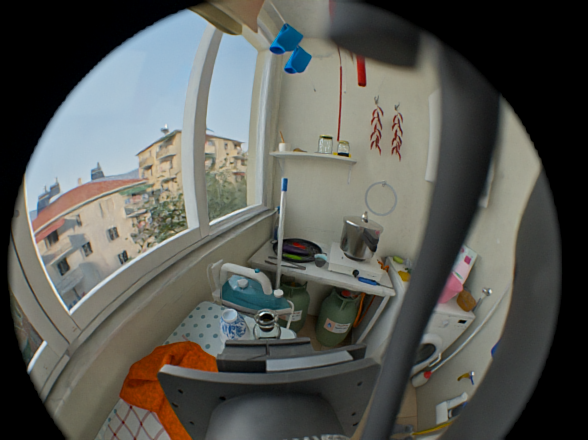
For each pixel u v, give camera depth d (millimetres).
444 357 650
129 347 266
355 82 463
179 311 478
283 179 611
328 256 1004
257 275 448
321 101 627
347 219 776
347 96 553
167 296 418
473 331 457
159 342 385
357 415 56
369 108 558
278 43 123
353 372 53
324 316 1124
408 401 722
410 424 517
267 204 1096
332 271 857
